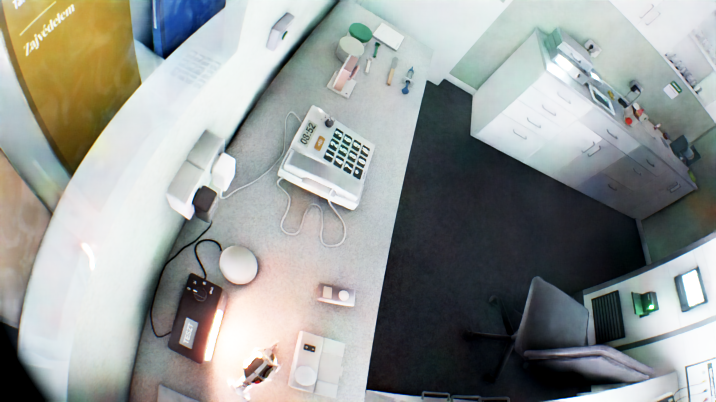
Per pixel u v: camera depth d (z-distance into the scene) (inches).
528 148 102.88
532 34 100.56
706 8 76.56
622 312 69.01
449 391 48.32
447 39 96.75
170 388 9.04
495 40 103.48
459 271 69.80
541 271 84.49
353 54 38.84
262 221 22.45
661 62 104.39
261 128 27.33
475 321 63.05
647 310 60.71
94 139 4.69
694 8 77.19
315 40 38.79
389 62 45.35
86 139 4.32
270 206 23.69
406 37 51.83
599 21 96.32
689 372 44.22
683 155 122.64
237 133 25.33
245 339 15.66
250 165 24.56
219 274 17.48
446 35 95.83
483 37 102.97
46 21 2.12
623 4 79.34
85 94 4.03
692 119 121.79
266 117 28.35
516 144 101.83
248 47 18.90
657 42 85.96
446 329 58.09
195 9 8.32
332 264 24.09
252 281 18.92
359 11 48.36
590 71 99.17
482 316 64.89
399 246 65.20
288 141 28.53
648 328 60.19
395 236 66.20
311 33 39.05
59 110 3.08
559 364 39.14
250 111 27.86
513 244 85.16
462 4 88.88
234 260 18.34
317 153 27.84
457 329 59.41
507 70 103.42
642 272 71.21
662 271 66.54
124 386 5.84
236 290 17.64
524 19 97.90
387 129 37.63
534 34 99.33
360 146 32.03
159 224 12.99
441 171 86.64
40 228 2.17
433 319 58.15
